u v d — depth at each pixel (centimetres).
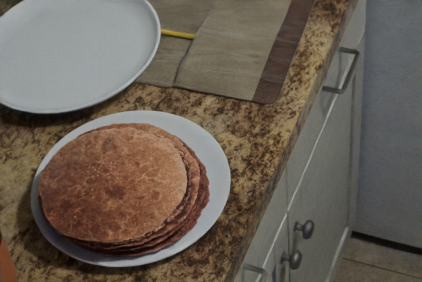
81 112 125.6
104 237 104.6
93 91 125.8
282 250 143.0
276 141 118.8
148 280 106.0
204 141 118.1
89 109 125.9
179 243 107.5
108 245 104.9
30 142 122.7
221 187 112.7
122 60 129.1
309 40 131.4
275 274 143.0
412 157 190.7
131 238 104.4
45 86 127.9
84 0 138.9
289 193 138.4
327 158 164.1
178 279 105.7
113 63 129.0
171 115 121.3
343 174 183.7
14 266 106.6
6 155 121.5
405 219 206.1
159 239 105.8
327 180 168.9
